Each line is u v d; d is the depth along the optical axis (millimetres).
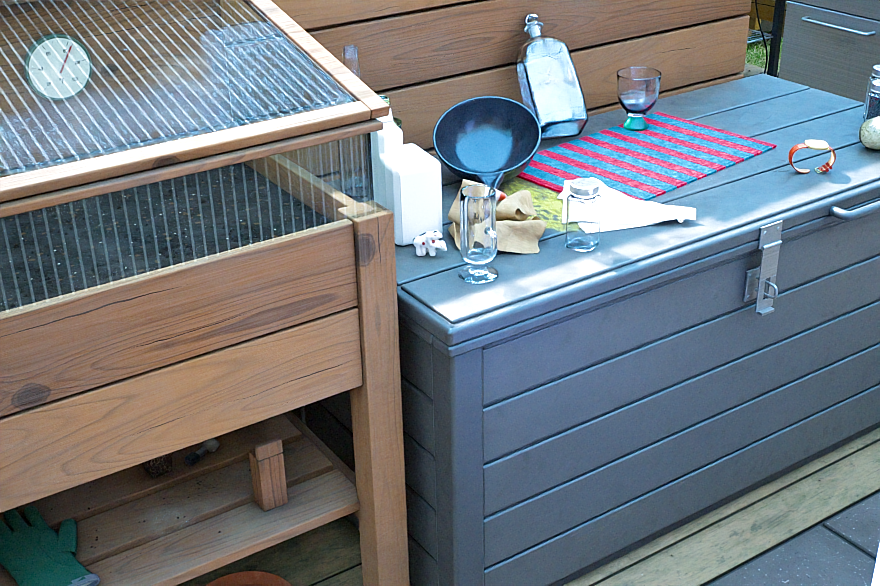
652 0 2559
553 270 1793
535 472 1891
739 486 2250
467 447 1767
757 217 1960
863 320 2276
